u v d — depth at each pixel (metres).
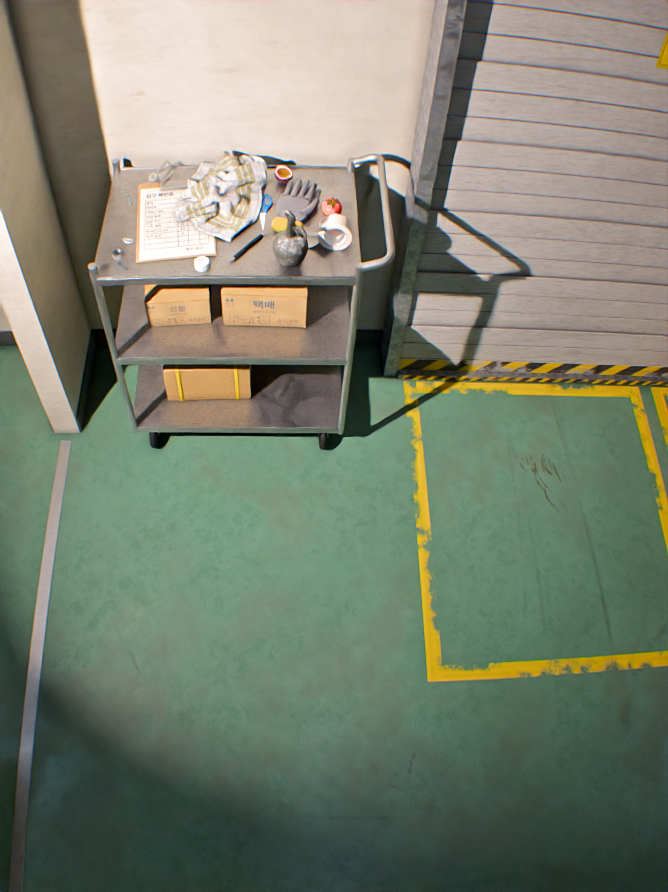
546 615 2.452
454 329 2.703
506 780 2.178
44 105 2.049
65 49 1.899
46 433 2.753
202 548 2.546
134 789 2.140
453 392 2.894
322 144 2.210
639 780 2.168
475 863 2.051
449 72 1.829
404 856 2.063
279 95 2.062
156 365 2.736
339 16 1.852
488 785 2.171
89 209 2.397
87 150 2.197
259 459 2.724
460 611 2.457
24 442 2.731
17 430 2.756
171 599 2.452
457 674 2.349
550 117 1.990
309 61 1.969
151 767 2.177
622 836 2.079
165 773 2.170
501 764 2.204
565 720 2.273
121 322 2.357
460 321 2.684
